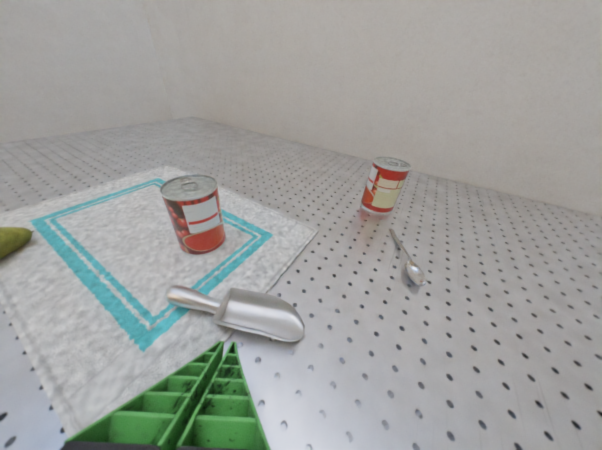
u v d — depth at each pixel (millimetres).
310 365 218
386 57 621
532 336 256
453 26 523
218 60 949
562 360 236
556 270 351
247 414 112
